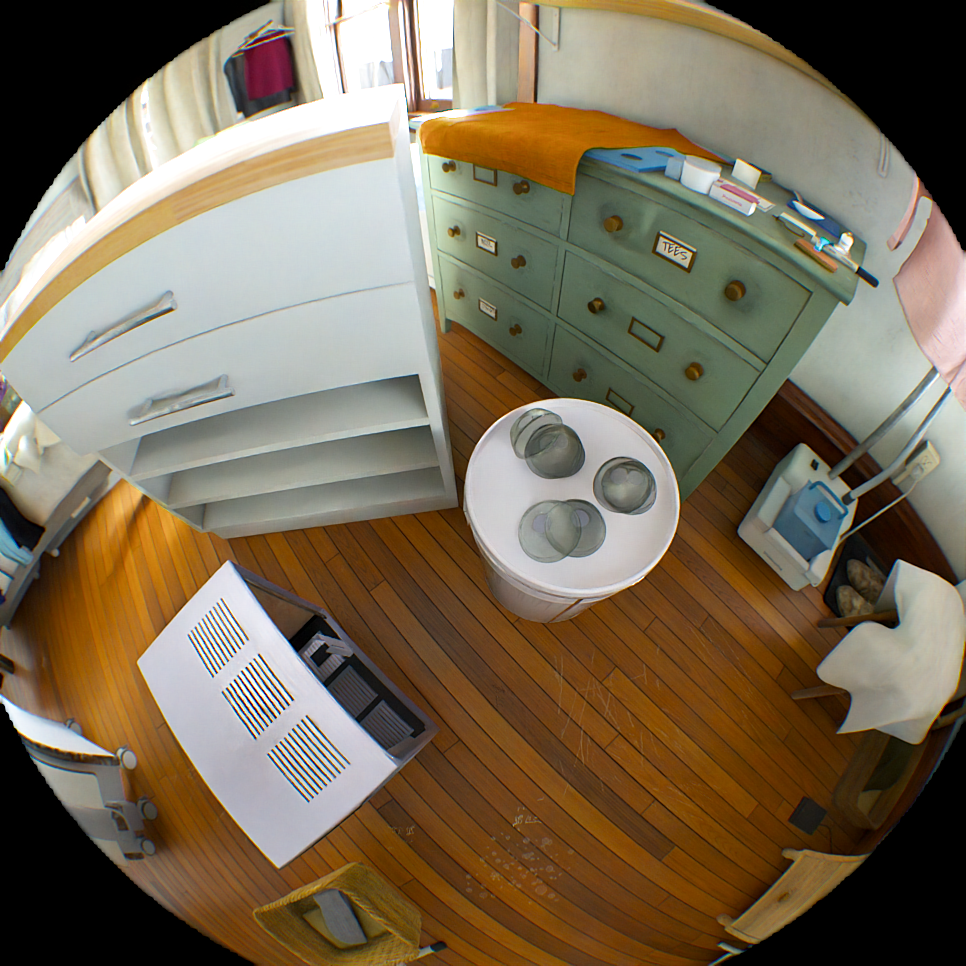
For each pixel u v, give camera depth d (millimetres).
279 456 831
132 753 673
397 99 350
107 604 918
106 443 506
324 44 1064
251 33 892
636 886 580
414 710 806
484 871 632
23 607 848
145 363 403
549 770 759
